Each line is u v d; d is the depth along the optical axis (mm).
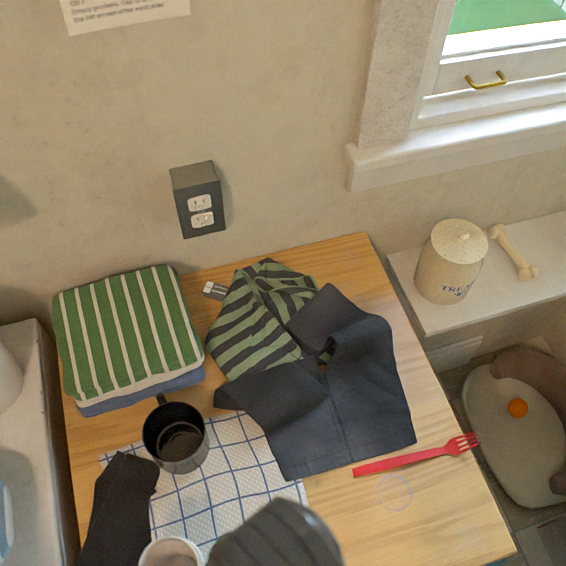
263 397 862
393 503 806
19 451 836
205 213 843
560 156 1075
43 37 591
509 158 1032
